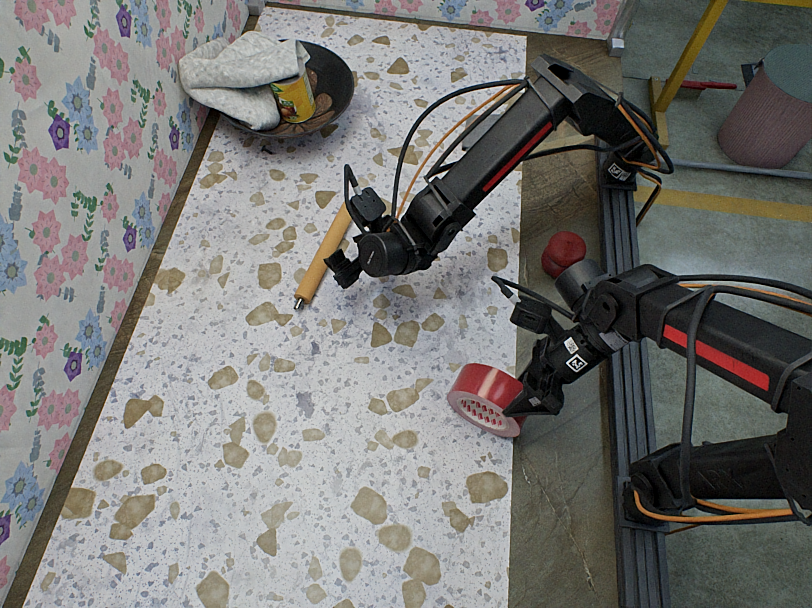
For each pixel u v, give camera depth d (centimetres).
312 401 88.8
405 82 124.8
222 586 76.0
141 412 87.0
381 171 112.2
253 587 76.1
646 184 213.5
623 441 84.6
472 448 86.2
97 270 85.5
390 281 100.0
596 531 81.2
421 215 78.8
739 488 55.8
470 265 102.3
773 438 53.6
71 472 82.5
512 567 78.5
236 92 106.7
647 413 86.9
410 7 133.6
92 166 81.0
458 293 99.3
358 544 79.1
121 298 93.3
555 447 86.9
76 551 77.4
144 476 82.5
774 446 49.3
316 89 117.1
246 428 86.4
